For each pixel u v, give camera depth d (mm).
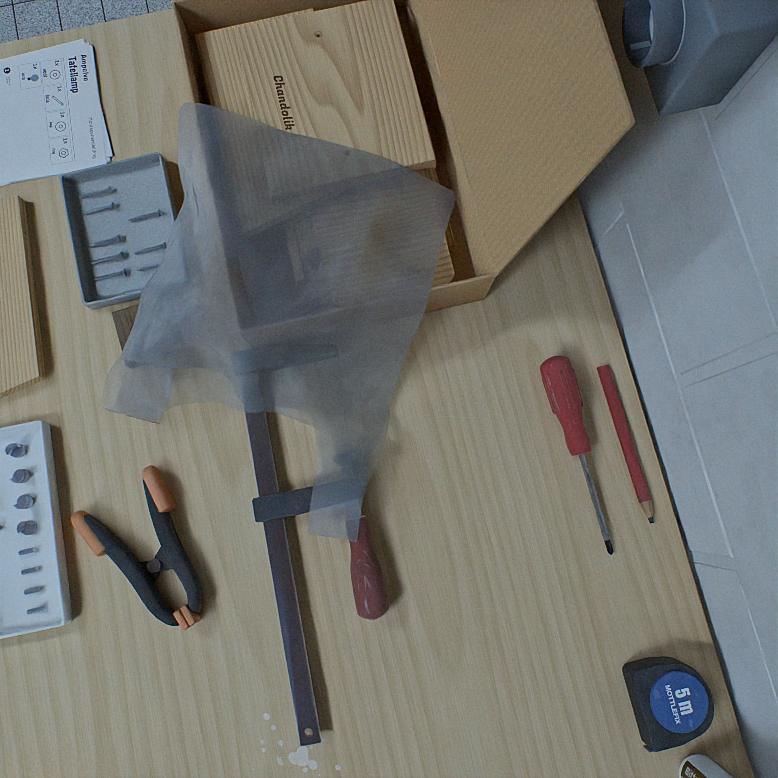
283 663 644
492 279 640
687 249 545
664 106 446
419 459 678
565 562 662
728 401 537
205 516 667
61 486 671
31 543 658
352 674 643
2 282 690
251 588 656
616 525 669
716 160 479
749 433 518
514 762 631
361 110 673
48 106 736
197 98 682
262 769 628
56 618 647
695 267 540
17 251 696
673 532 668
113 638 647
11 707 636
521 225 559
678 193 539
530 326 702
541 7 464
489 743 634
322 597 655
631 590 658
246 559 660
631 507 672
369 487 673
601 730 636
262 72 679
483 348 698
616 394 685
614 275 700
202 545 662
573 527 668
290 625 637
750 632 591
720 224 492
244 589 656
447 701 640
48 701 637
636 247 639
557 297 708
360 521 643
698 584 673
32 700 637
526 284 710
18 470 665
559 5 442
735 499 561
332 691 640
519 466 678
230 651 646
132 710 636
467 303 706
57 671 641
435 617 653
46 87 740
